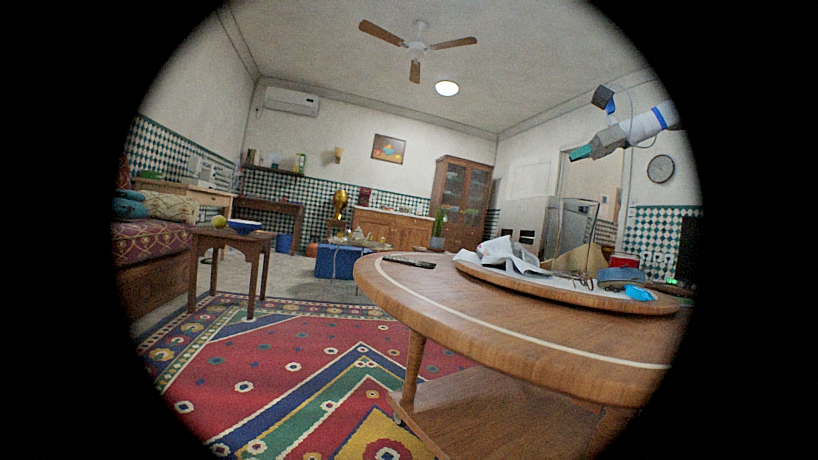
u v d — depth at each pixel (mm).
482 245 767
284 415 750
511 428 683
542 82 2942
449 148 4689
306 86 3911
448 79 3276
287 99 3729
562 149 3345
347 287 2426
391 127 4386
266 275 1701
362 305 1966
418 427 657
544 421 719
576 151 654
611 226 3796
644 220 2226
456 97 3718
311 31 2607
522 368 236
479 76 3088
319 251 2624
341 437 708
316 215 4162
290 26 2531
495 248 750
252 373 926
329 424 753
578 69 2535
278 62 3296
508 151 4570
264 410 751
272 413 746
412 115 4439
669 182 2004
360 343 1352
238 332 1216
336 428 741
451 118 4477
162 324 1089
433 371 1178
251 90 3683
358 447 681
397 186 4482
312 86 3916
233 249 3325
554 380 220
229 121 3187
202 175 2404
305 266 3051
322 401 856
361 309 1875
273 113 3877
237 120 3431
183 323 1162
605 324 374
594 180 3634
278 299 1793
